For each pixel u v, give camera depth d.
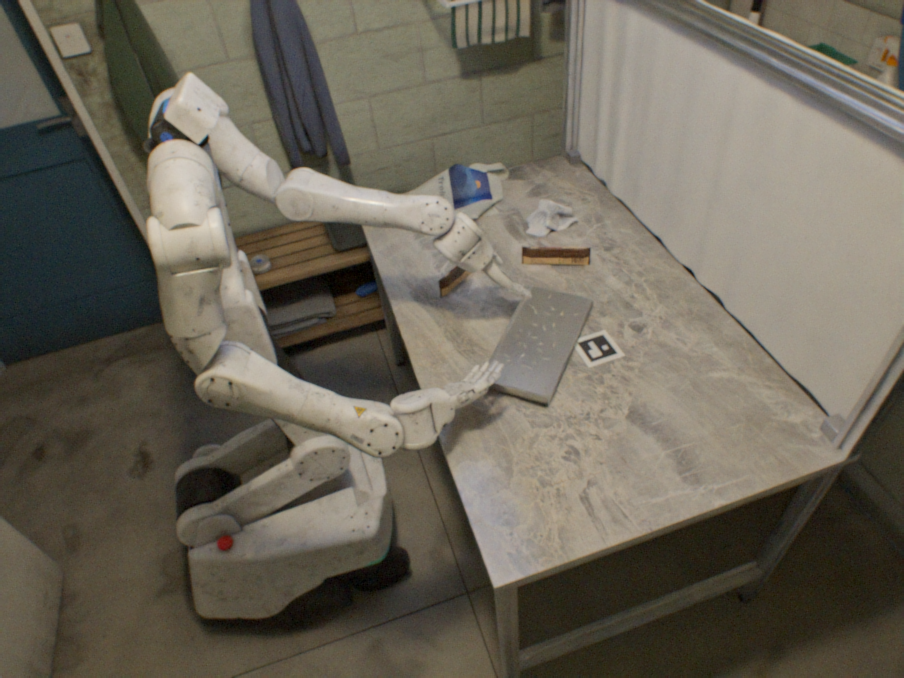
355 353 2.574
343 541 1.565
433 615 1.770
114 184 2.348
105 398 2.519
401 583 1.847
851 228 1.066
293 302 2.527
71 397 2.541
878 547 1.784
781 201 1.216
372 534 1.575
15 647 1.582
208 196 0.905
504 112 2.483
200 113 0.953
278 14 1.863
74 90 1.938
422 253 1.770
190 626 1.807
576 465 1.217
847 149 1.026
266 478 1.559
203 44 1.973
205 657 1.739
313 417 1.085
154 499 2.142
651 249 1.687
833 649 1.601
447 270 1.702
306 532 1.584
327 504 1.639
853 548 1.790
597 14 1.704
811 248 1.170
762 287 1.347
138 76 1.832
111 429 2.394
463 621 1.750
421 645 1.713
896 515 1.661
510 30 2.012
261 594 1.629
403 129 2.394
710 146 1.386
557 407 1.326
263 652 1.736
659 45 1.458
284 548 1.558
